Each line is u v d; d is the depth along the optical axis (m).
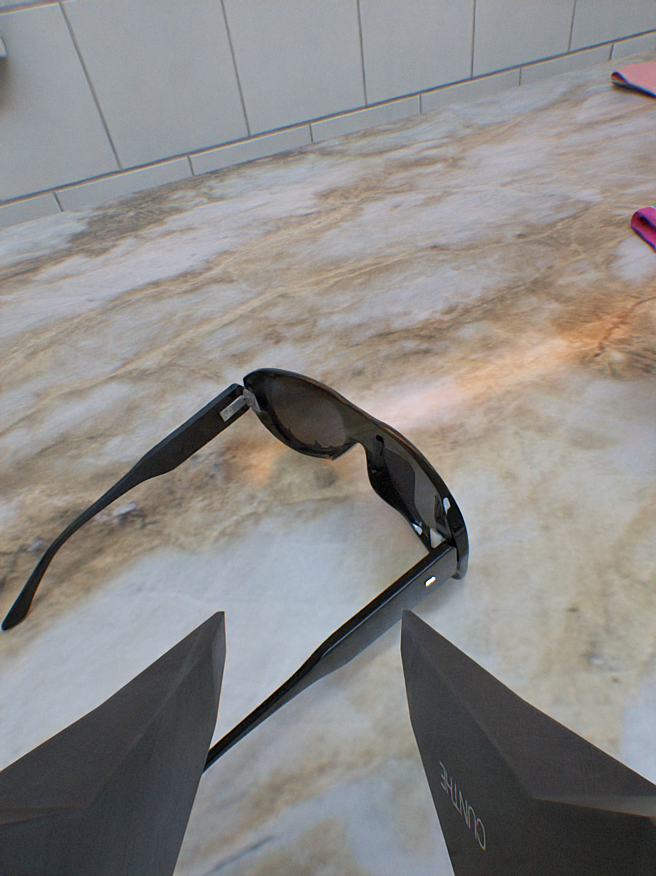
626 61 0.690
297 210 0.478
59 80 0.561
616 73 0.607
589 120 0.549
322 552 0.219
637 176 0.438
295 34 0.620
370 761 0.164
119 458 0.275
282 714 0.177
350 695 0.178
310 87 0.658
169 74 0.595
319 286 0.376
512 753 0.072
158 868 0.083
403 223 0.431
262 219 0.474
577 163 0.473
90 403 0.312
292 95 0.656
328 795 0.159
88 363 0.343
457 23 0.682
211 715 0.105
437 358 0.301
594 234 0.379
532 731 0.077
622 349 0.286
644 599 0.189
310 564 0.216
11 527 0.251
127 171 0.634
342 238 0.426
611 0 0.743
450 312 0.332
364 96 0.689
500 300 0.335
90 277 0.434
